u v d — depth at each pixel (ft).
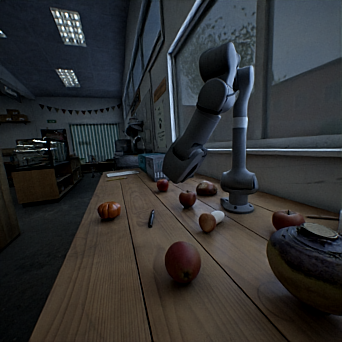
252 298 0.852
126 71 16.946
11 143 23.235
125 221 1.852
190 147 1.364
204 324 0.745
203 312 0.798
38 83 20.327
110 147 27.429
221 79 1.177
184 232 1.537
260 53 2.586
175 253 0.937
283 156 2.262
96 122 26.069
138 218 1.907
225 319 0.760
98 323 0.780
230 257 1.165
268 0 2.430
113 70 19.341
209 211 1.970
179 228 1.617
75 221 8.167
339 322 0.718
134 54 12.571
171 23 5.204
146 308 0.840
